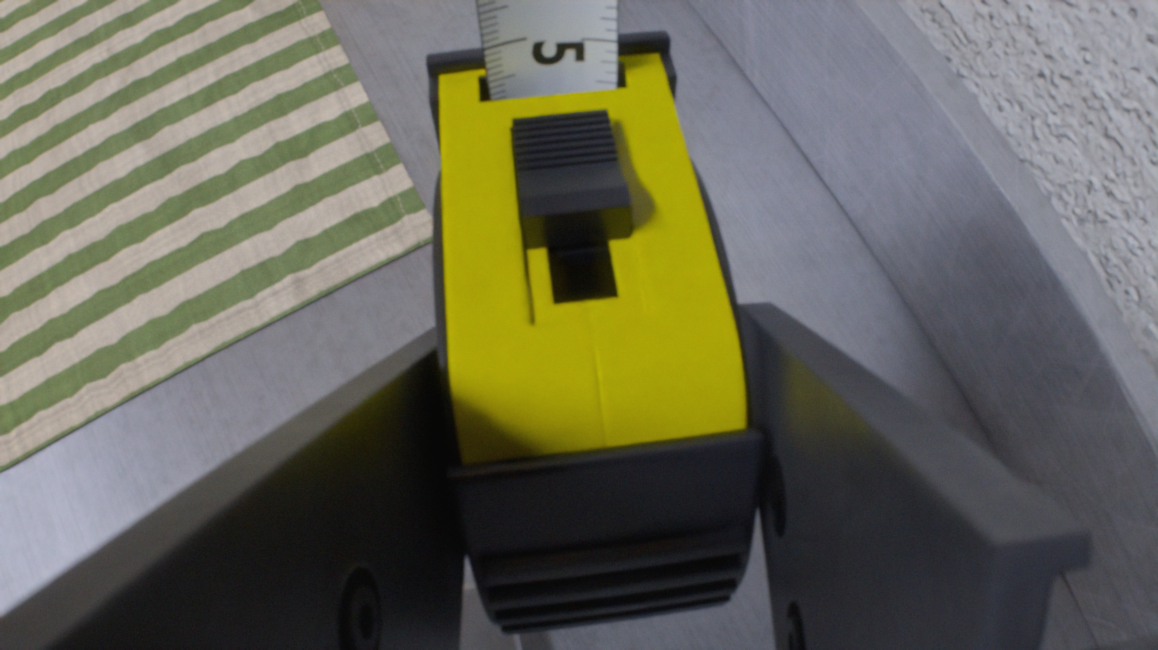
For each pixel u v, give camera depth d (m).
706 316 0.075
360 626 0.051
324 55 0.293
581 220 0.076
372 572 0.056
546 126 0.084
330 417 0.053
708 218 0.082
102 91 0.280
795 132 0.295
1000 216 0.215
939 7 0.233
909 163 0.243
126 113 0.278
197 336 0.253
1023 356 0.231
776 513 0.071
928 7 0.237
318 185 0.275
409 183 0.278
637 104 0.089
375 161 0.280
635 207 0.081
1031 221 0.206
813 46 0.258
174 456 0.240
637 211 0.081
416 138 0.285
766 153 0.297
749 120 0.301
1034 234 0.206
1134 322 0.214
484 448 0.072
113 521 0.231
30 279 0.253
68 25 0.290
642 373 0.072
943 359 0.274
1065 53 0.194
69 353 0.246
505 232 0.080
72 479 0.233
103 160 0.271
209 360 0.252
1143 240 0.198
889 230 0.270
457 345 0.073
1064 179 0.218
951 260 0.246
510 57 0.088
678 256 0.078
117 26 0.291
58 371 0.243
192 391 0.248
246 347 0.255
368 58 0.295
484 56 0.086
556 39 0.087
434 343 0.083
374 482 0.059
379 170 0.279
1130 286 0.210
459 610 0.081
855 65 0.243
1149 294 0.203
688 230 0.080
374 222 0.272
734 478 0.075
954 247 0.241
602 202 0.075
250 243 0.265
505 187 0.083
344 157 0.279
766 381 0.077
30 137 0.271
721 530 0.079
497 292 0.076
